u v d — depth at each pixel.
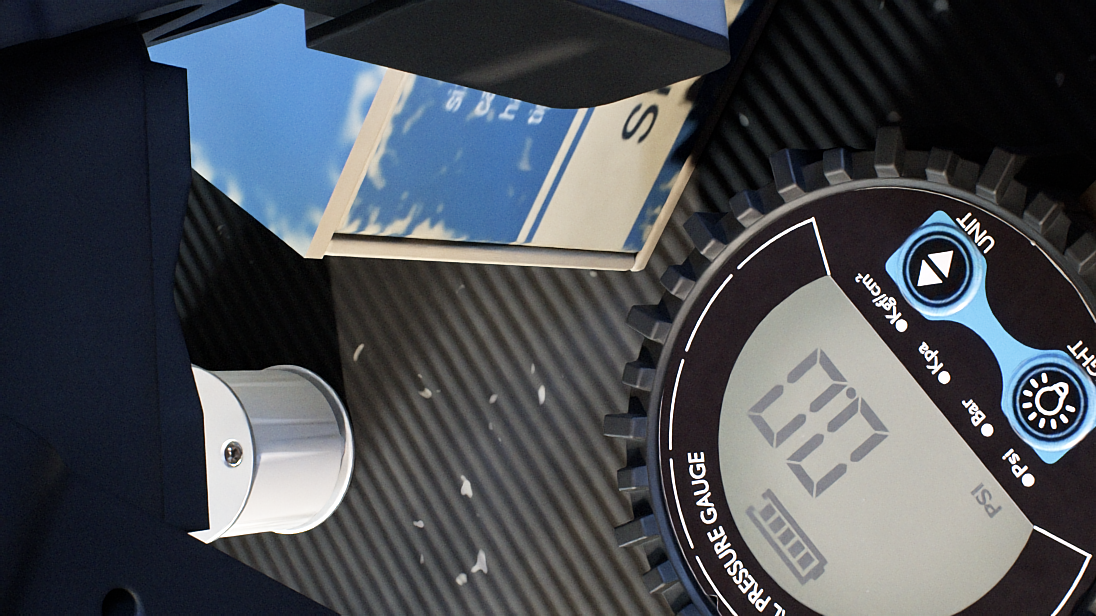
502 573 0.286
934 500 0.209
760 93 0.260
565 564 0.279
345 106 0.209
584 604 0.277
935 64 0.244
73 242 0.113
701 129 0.261
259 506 0.287
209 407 0.285
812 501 0.218
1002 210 0.203
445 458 0.293
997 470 0.204
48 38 0.106
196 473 0.118
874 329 0.213
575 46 0.168
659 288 0.269
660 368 0.230
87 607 0.102
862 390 0.214
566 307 0.279
